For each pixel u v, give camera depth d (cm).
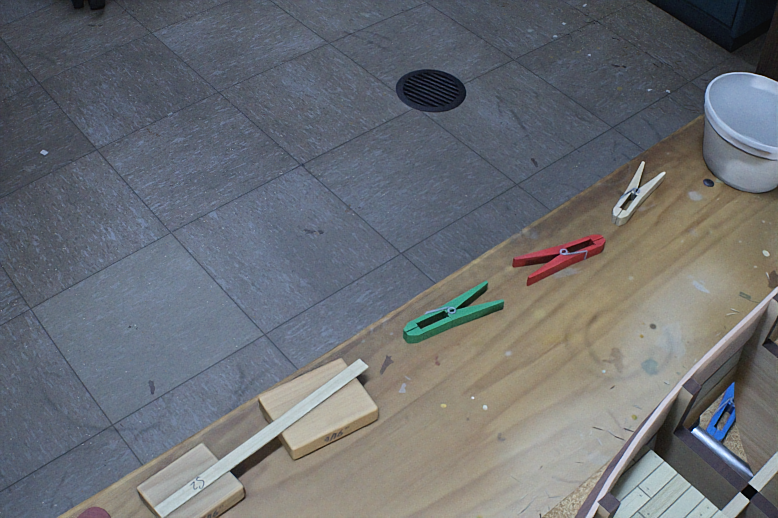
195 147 193.5
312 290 169.4
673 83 217.8
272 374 156.8
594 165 195.9
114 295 166.2
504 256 68.4
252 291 168.6
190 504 52.3
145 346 159.1
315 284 170.4
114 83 207.2
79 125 197.0
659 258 69.0
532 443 57.9
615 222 71.1
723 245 70.3
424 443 57.6
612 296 66.3
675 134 79.0
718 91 75.9
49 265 170.1
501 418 59.1
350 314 166.2
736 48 230.0
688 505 27.4
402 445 57.5
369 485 55.5
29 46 216.6
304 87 208.4
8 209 179.3
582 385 61.0
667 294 66.7
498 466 56.7
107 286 167.5
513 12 233.7
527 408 59.7
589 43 226.5
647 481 27.9
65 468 142.0
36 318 161.6
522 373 61.5
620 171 75.3
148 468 55.3
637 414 59.6
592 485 54.0
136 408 150.6
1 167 187.4
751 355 32.9
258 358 158.9
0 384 151.6
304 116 201.6
